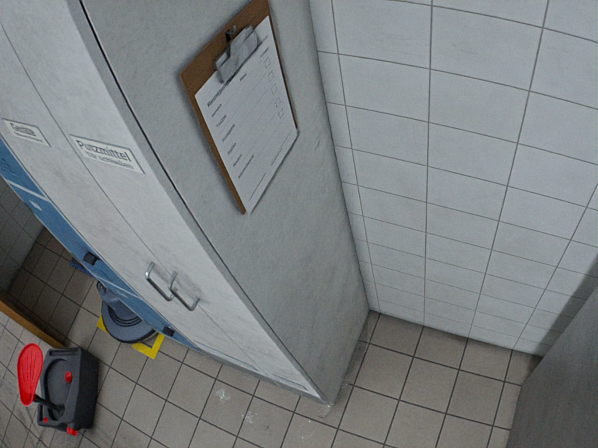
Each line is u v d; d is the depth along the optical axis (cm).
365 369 192.4
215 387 184.0
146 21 44.1
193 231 68.1
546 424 115.8
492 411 183.9
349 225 148.5
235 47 61.2
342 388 187.5
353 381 189.4
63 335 189.2
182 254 78.5
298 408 181.9
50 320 192.8
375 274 174.6
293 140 92.3
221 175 72.0
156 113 52.0
